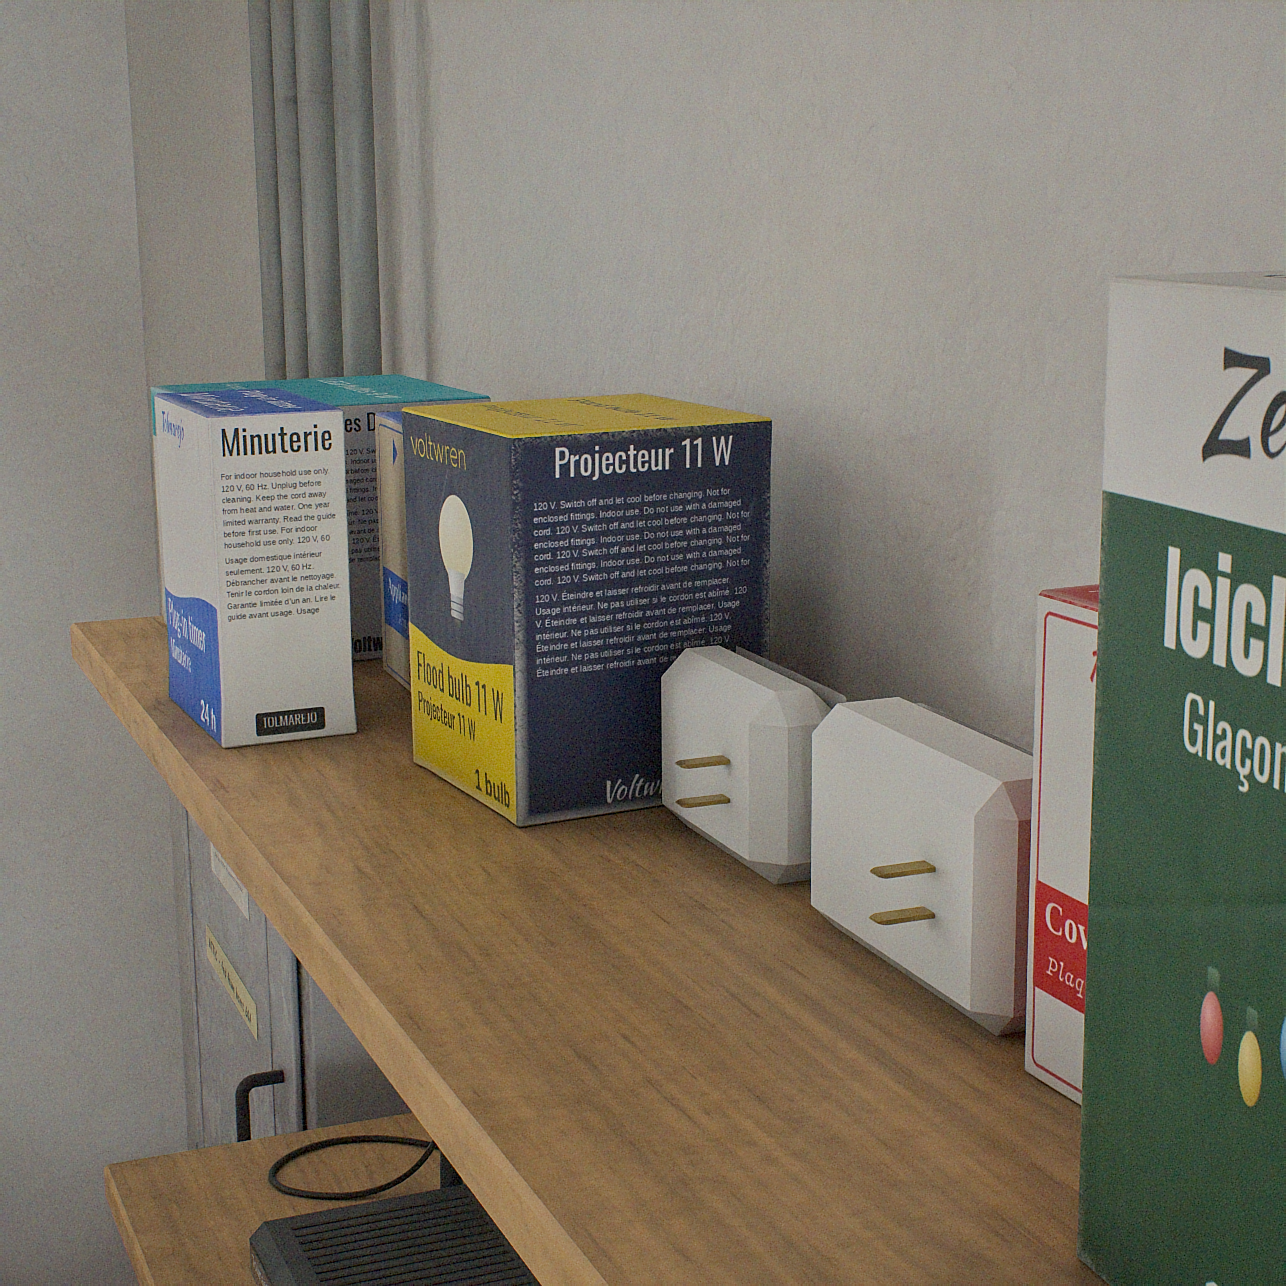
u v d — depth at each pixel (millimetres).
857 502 793
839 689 819
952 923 580
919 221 735
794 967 630
